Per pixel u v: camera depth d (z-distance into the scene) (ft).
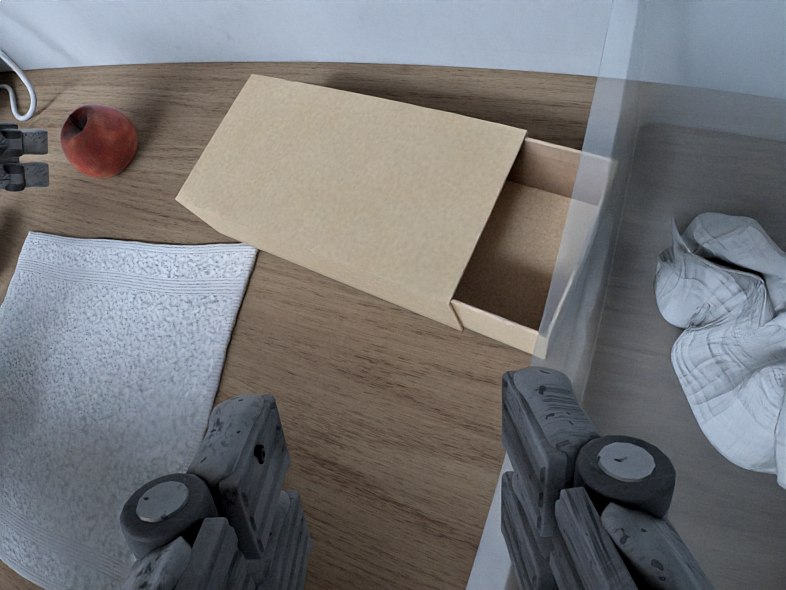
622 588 0.174
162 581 0.199
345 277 1.054
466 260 0.859
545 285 0.986
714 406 0.787
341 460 1.017
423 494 0.944
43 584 1.130
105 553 1.105
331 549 0.963
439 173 0.931
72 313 1.391
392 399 1.025
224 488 0.256
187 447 1.125
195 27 1.434
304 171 1.032
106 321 1.335
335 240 0.954
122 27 1.537
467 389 0.984
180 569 0.205
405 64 1.310
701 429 0.802
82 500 1.172
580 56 1.086
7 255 1.616
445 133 0.956
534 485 0.266
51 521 1.184
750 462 0.746
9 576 1.188
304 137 1.063
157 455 1.144
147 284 1.329
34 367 1.376
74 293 1.418
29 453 1.278
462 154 0.930
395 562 0.918
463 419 0.967
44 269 1.499
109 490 1.156
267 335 1.169
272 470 0.310
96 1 1.431
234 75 1.519
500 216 1.063
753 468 0.736
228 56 1.536
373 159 0.988
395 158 0.973
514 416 0.300
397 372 1.040
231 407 0.318
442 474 0.945
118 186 1.525
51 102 1.852
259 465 0.286
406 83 1.286
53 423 1.284
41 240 1.552
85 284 1.411
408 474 0.965
